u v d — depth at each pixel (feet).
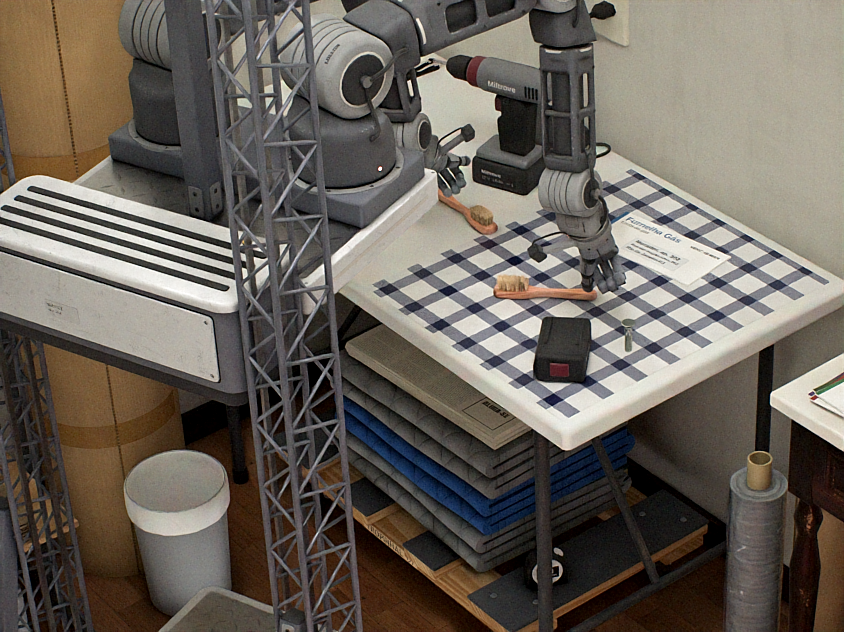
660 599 13.351
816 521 10.885
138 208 9.746
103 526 13.583
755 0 11.554
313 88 8.758
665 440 13.753
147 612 13.506
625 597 13.385
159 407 13.326
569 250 12.059
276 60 8.791
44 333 9.810
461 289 11.798
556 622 12.643
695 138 12.401
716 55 11.981
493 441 12.406
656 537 13.021
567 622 13.229
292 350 9.138
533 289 11.674
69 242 9.530
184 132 9.787
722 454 13.315
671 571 12.520
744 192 12.227
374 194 9.875
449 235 12.257
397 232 10.064
